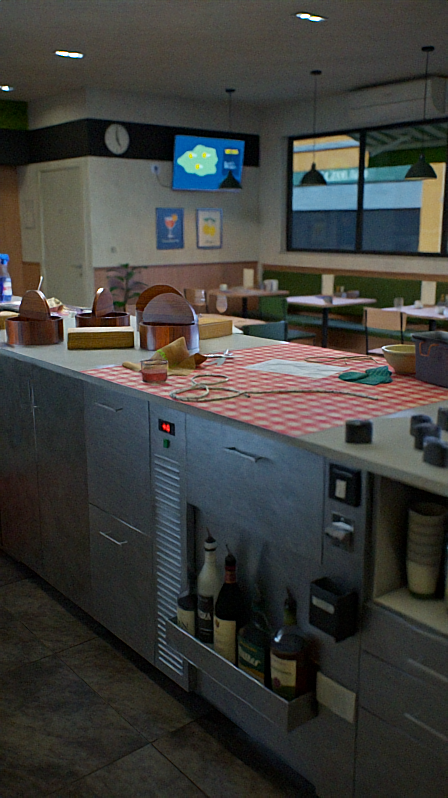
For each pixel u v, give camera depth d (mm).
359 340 7502
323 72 6767
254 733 2053
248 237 9044
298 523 1751
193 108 8233
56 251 8355
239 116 8649
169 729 2229
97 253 7790
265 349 2845
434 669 1499
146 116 7881
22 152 8484
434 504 1623
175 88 7563
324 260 8369
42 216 8497
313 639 1810
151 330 2806
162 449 2158
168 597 2247
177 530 2147
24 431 2899
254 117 8790
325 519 1680
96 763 2089
